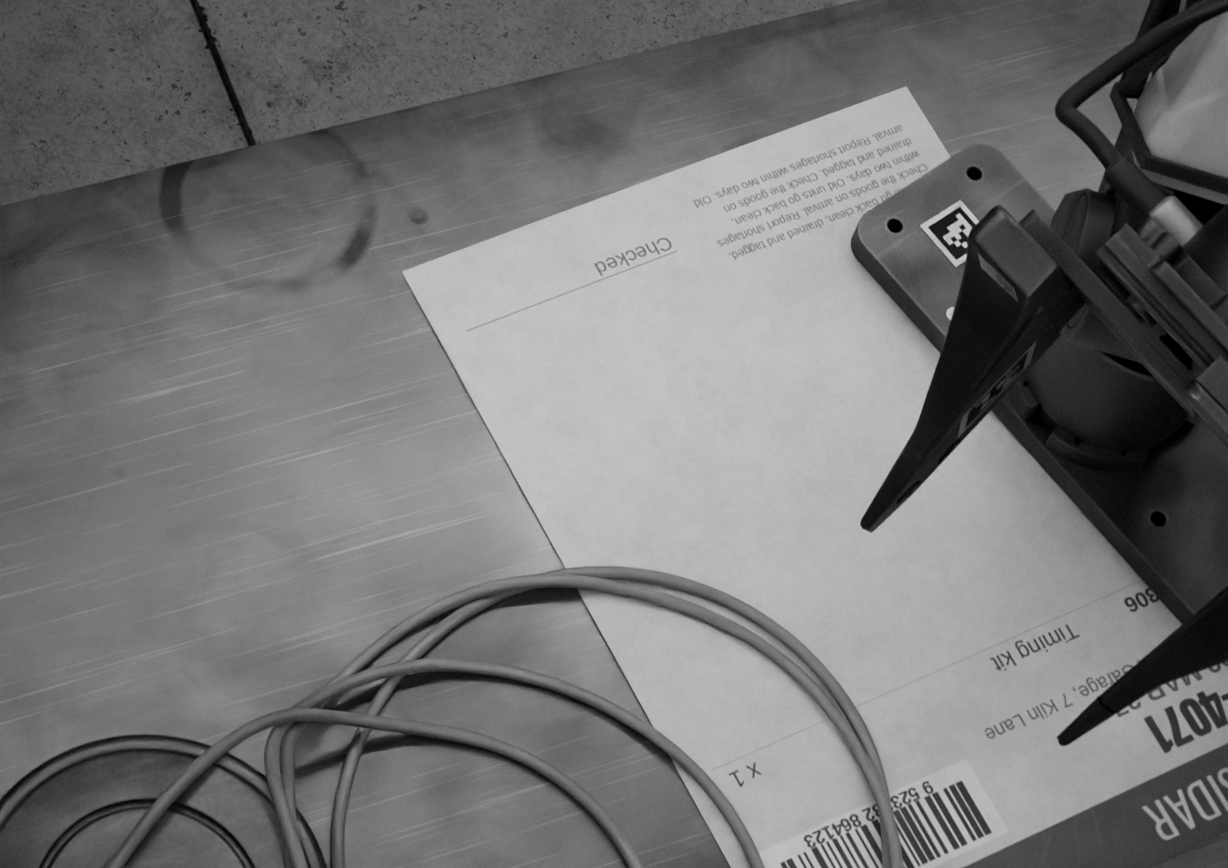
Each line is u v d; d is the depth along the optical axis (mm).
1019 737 1191
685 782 1158
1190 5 1169
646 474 1211
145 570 1159
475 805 1142
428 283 1231
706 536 1204
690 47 1302
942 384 865
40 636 1141
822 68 1309
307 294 1221
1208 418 820
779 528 1211
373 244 1235
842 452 1230
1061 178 1306
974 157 1287
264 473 1184
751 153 1282
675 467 1214
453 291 1231
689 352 1237
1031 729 1193
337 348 1213
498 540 1189
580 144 1272
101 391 1187
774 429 1229
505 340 1226
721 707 1174
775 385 1238
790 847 1155
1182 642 850
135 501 1170
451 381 1215
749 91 1297
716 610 1191
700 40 1304
